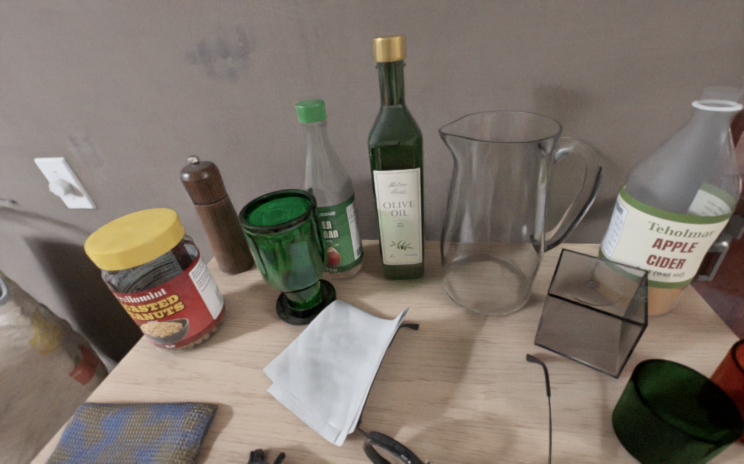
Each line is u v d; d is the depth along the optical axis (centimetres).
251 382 33.3
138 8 44.4
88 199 65.5
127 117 54.1
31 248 78.0
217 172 41.7
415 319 38.2
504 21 39.1
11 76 53.0
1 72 52.9
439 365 33.1
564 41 39.3
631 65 39.7
